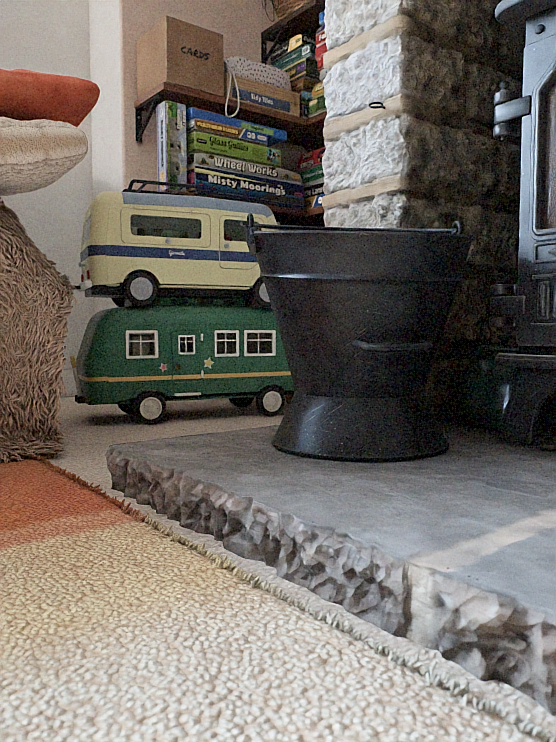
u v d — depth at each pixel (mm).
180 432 1387
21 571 569
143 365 1486
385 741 332
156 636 447
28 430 1111
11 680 392
